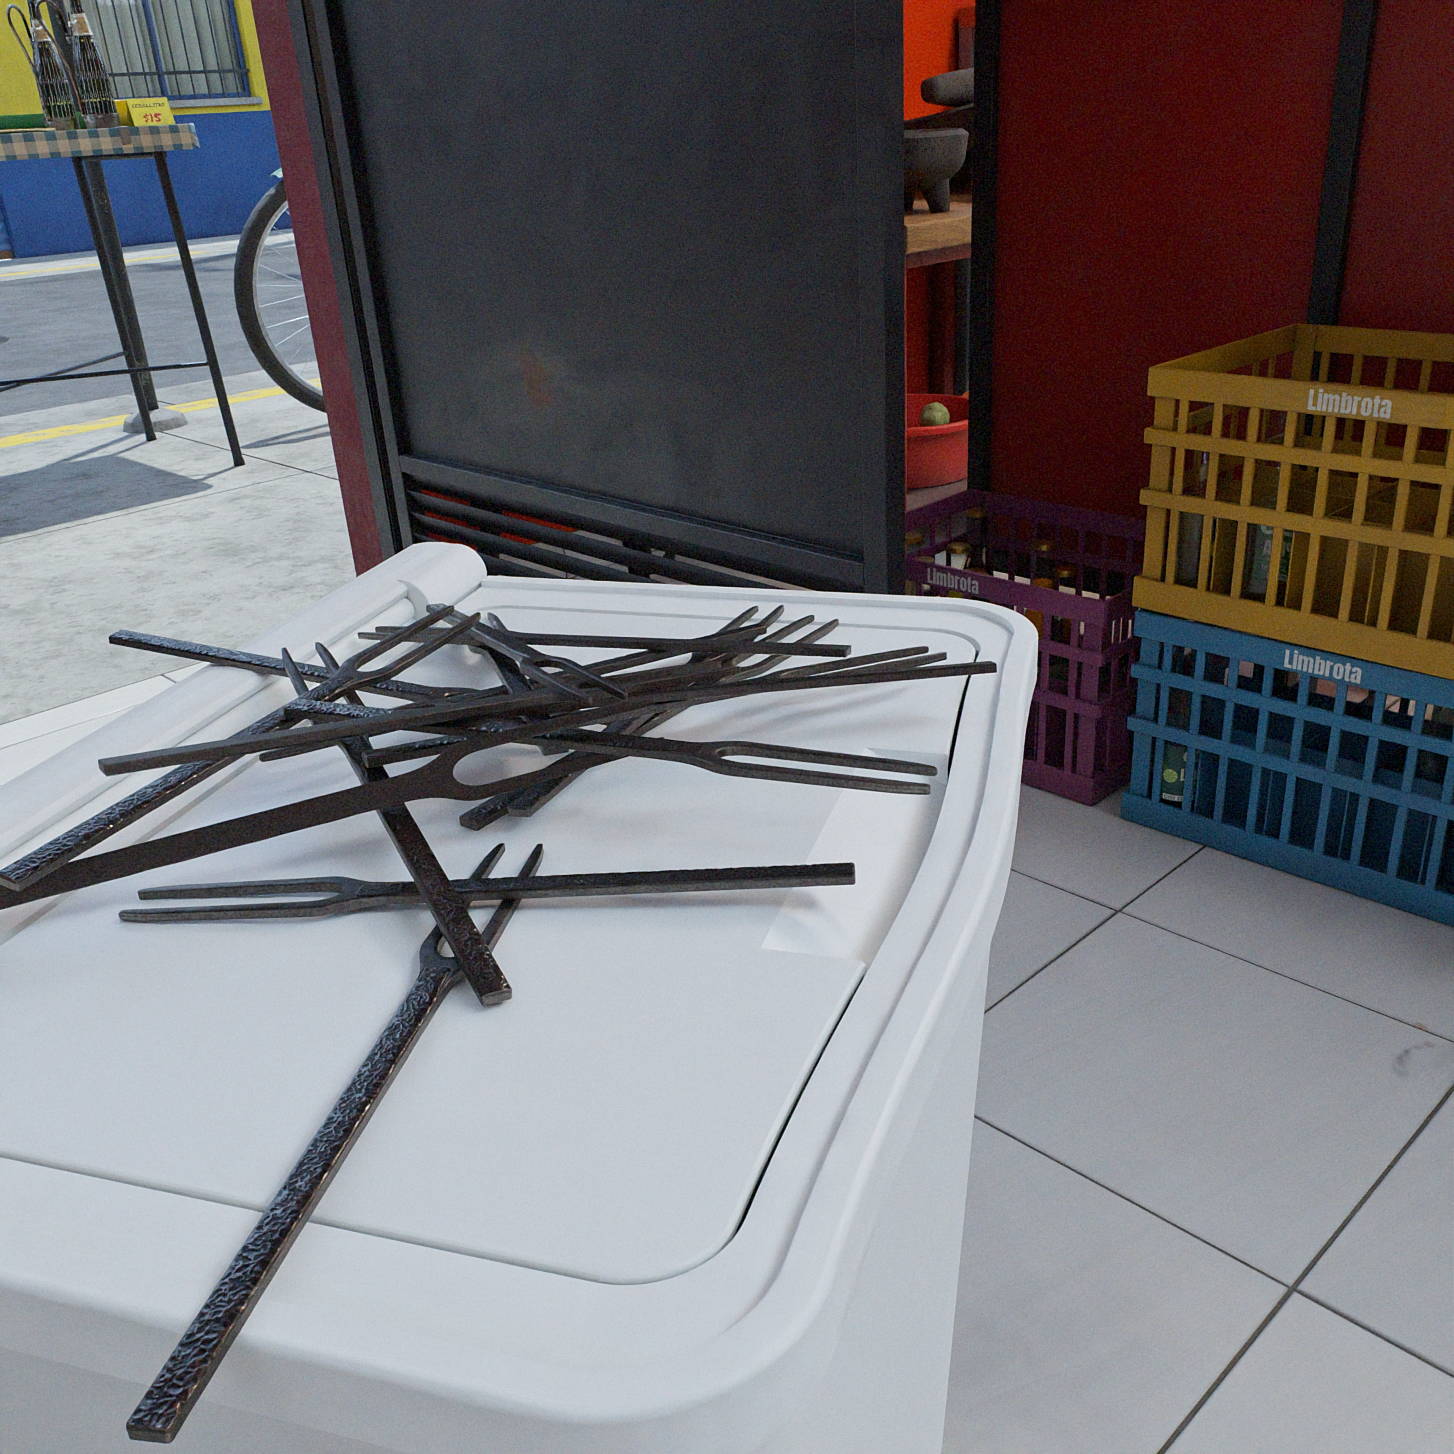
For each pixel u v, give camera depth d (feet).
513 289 5.745
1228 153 5.121
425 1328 0.796
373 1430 0.782
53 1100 1.006
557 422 5.842
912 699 1.582
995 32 5.582
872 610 1.857
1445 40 4.503
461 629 1.608
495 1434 0.749
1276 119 4.959
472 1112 0.968
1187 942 4.329
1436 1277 3.086
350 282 6.615
